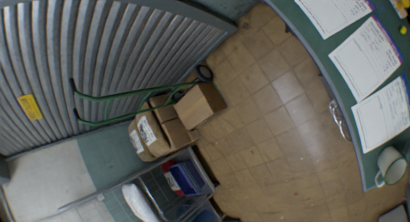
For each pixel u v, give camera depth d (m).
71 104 0.792
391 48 0.154
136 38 0.722
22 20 0.145
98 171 1.359
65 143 1.189
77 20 0.386
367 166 0.240
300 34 0.314
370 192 0.617
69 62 0.523
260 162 1.271
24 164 0.619
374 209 0.548
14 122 0.377
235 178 1.483
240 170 1.423
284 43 0.953
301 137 1.013
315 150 0.953
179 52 1.112
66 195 0.910
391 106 0.183
